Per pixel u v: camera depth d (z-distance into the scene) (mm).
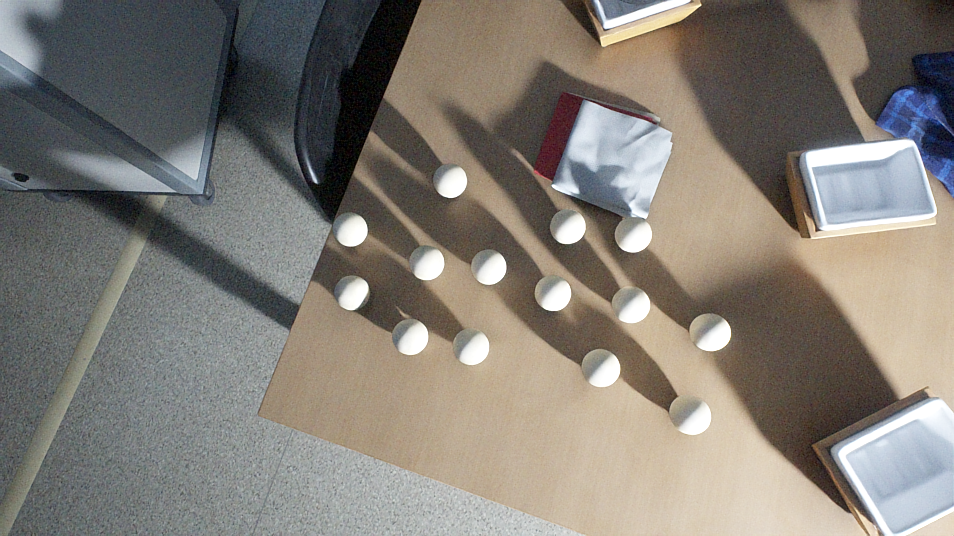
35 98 882
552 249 570
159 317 1367
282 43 1532
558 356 544
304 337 569
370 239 589
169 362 1337
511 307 559
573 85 614
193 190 1277
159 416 1307
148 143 1108
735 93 595
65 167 1189
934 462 474
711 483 505
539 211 581
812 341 528
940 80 550
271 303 1352
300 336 570
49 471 1297
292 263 1373
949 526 481
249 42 1542
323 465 1250
